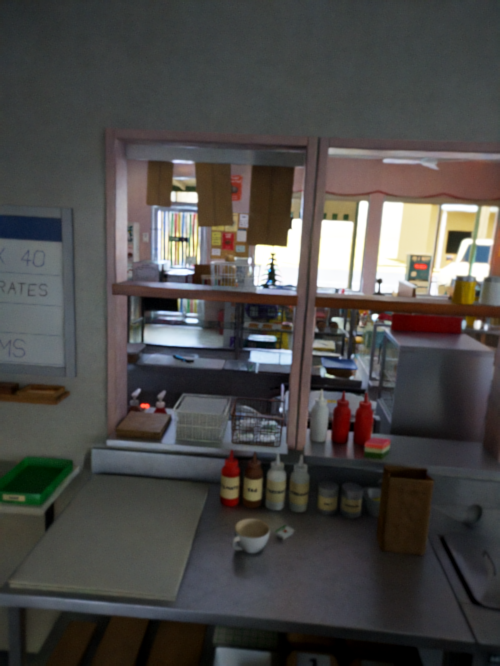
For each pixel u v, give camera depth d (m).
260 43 1.596
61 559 1.412
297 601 1.320
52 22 1.629
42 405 1.896
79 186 1.725
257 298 1.726
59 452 1.929
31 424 1.914
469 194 8.431
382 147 1.621
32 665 1.508
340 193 8.545
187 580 1.375
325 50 1.587
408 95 1.595
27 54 1.654
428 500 1.496
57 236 1.756
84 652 1.547
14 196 1.748
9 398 1.774
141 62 1.633
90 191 1.725
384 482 1.559
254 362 3.844
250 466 1.717
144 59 1.630
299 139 1.634
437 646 1.240
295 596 1.338
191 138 1.657
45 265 1.779
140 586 1.322
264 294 1.722
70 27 1.628
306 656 1.486
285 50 1.595
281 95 1.621
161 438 1.839
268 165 1.764
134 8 1.604
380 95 1.601
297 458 1.864
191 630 1.624
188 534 1.548
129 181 8.790
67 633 1.593
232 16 1.587
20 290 1.804
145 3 1.598
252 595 1.333
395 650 1.572
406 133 1.617
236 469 1.728
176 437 1.853
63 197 1.736
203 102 1.642
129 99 1.657
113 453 1.892
